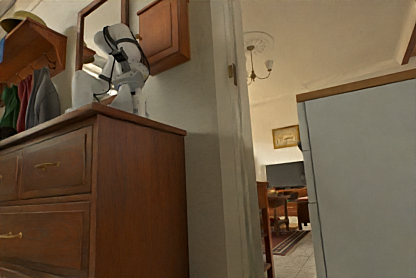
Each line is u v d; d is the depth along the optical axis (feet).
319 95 1.884
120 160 2.389
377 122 1.690
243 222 2.778
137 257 2.402
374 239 1.610
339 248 1.691
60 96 5.511
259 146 18.715
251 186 3.091
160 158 2.885
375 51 12.934
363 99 1.747
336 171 1.762
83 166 2.249
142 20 3.781
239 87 3.132
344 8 9.653
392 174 1.613
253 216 3.010
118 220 2.275
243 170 2.944
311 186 1.828
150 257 2.543
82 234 2.148
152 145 2.800
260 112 19.006
